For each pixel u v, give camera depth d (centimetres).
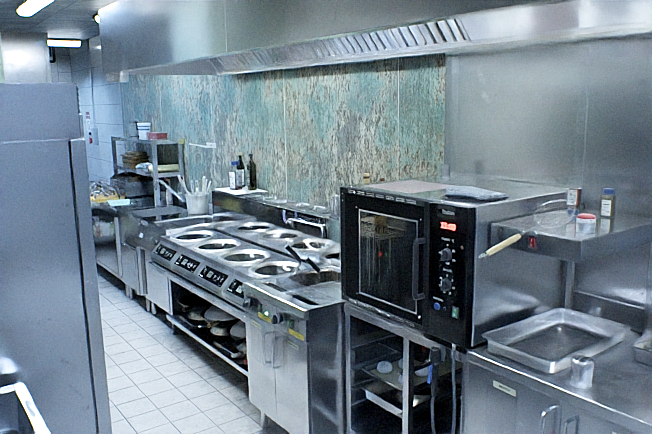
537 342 236.0
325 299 300.3
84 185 224.5
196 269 409.1
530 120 277.5
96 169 863.7
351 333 295.4
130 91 708.1
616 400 189.0
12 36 720.6
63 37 798.8
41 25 678.5
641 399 189.1
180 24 321.1
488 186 273.8
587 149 256.5
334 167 403.6
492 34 269.9
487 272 231.8
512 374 212.9
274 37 248.4
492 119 294.8
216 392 388.6
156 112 649.4
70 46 900.6
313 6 224.4
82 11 587.9
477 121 302.4
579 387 197.3
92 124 852.8
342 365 301.9
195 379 407.6
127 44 390.9
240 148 506.2
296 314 287.4
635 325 245.8
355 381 308.7
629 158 242.3
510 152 288.7
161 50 346.3
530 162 280.3
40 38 739.1
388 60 348.9
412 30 302.4
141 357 444.5
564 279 264.4
